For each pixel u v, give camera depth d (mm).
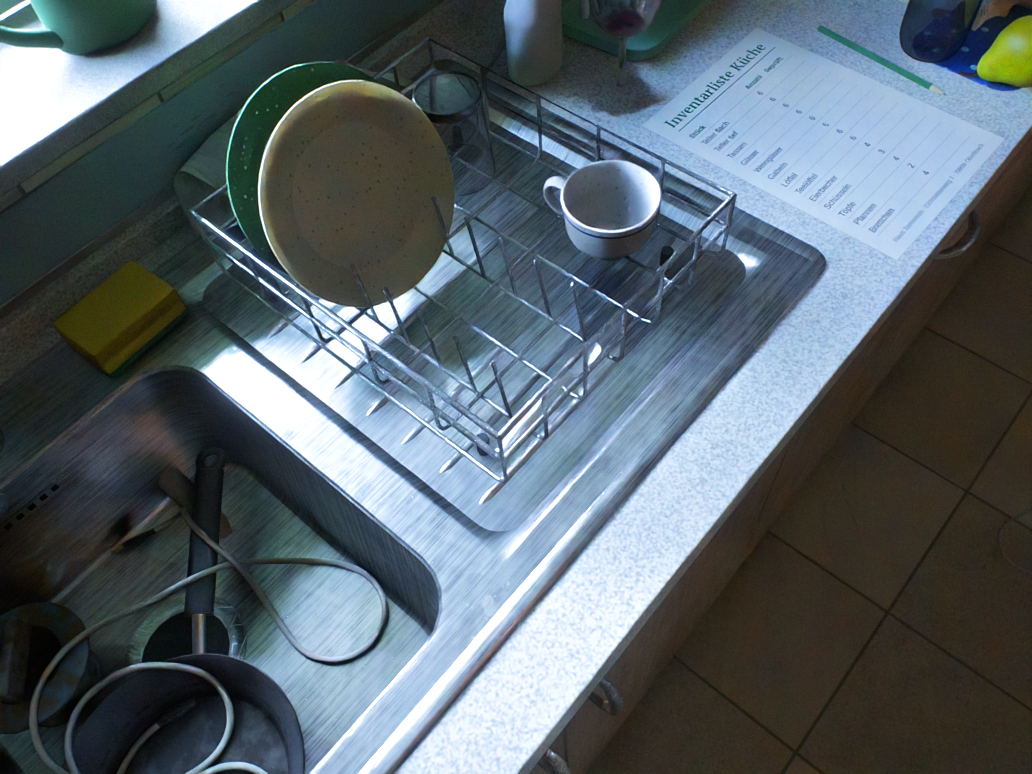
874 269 809
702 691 1478
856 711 1446
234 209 715
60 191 785
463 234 873
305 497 826
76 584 857
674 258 701
